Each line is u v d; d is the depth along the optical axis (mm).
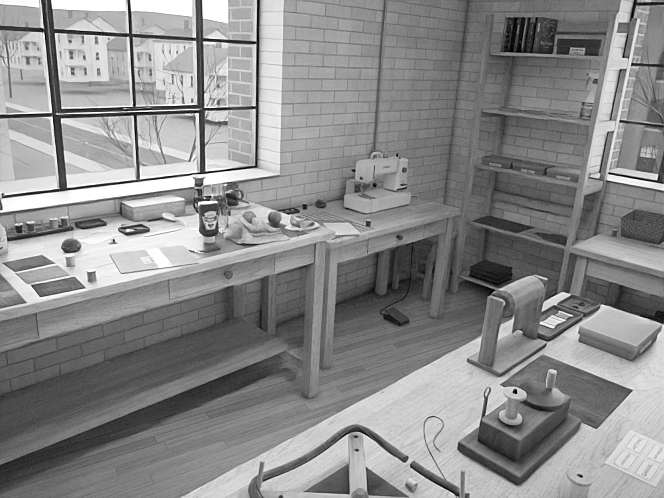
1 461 2042
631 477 1132
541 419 1175
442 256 3671
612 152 3581
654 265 2878
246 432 2578
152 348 2845
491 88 4085
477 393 1394
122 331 2852
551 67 3754
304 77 3227
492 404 1352
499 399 1373
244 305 3372
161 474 2298
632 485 1111
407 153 4062
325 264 2937
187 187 2868
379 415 1288
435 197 4453
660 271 2813
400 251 4155
